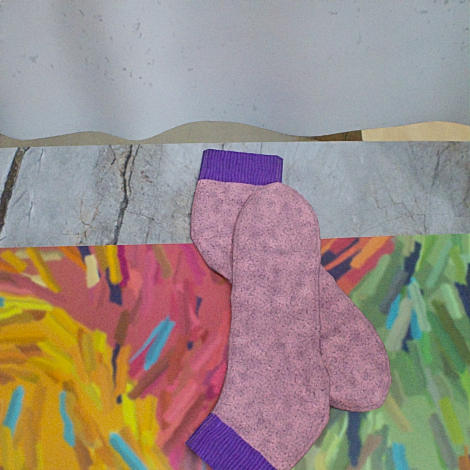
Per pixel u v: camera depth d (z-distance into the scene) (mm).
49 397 517
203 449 494
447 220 574
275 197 567
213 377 523
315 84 545
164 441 504
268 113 590
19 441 504
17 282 555
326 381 506
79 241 570
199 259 561
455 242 565
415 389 517
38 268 560
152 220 577
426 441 501
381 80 551
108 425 509
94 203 584
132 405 515
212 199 575
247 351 522
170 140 1518
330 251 563
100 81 545
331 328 528
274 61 530
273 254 546
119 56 515
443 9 486
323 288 542
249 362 519
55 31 502
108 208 582
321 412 502
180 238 570
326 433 505
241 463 489
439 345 530
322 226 573
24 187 591
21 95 557
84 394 518
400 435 504
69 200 585
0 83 541
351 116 590
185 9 495
